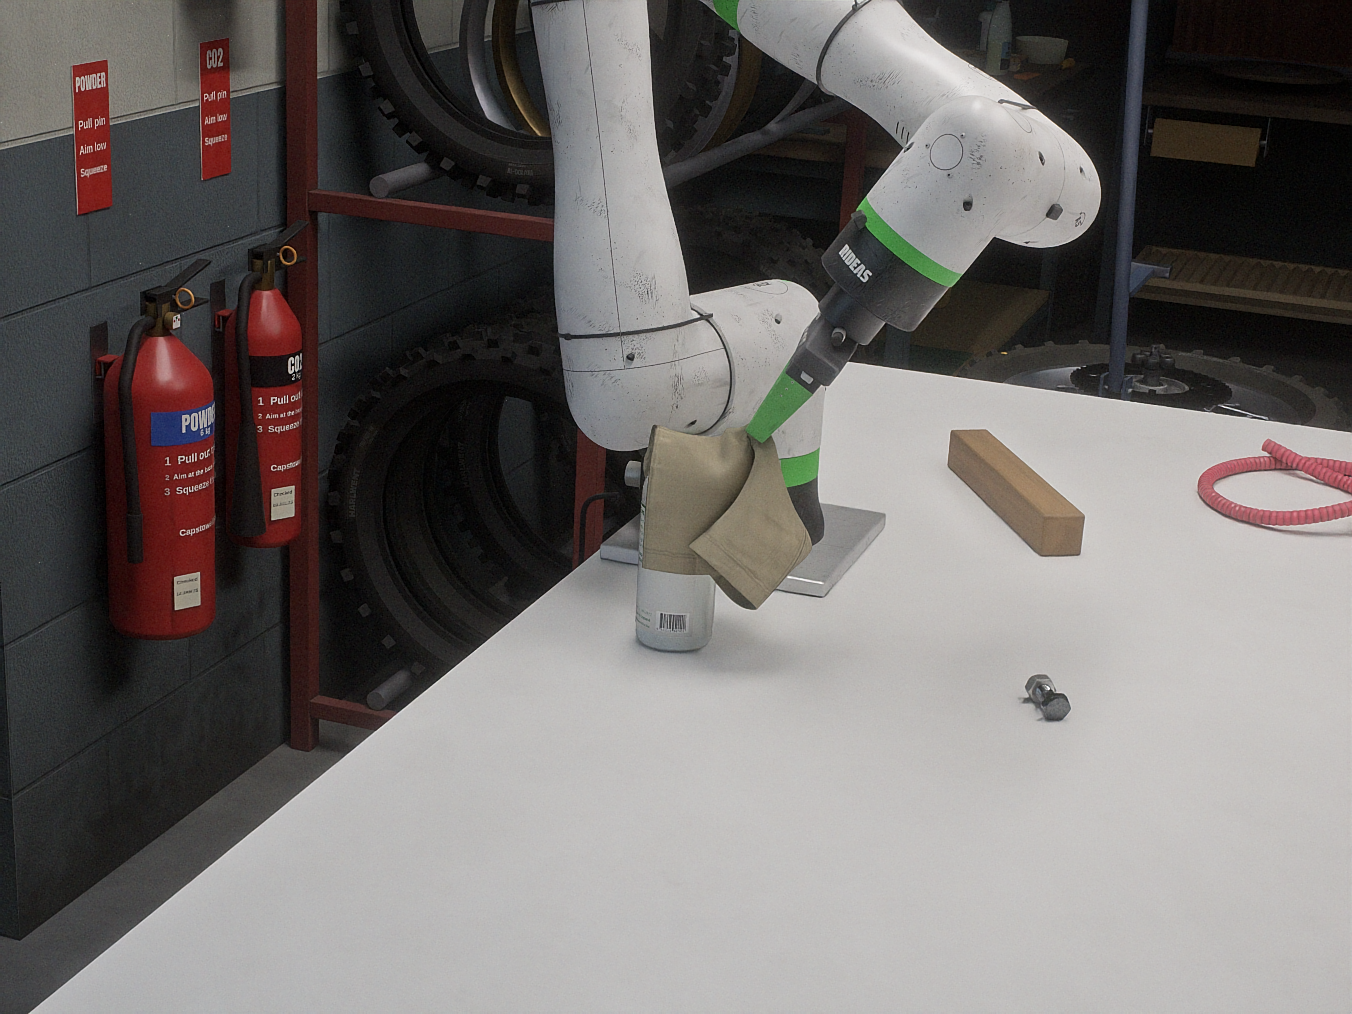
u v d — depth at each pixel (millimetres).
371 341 3837
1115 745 1810
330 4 3515
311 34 3359
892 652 1976
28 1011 2941
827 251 1835
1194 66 6926
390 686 3704
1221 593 2165
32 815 3091
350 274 3724
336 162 3616
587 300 1970
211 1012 1362
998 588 2146
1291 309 6431
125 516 3036
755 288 2130
